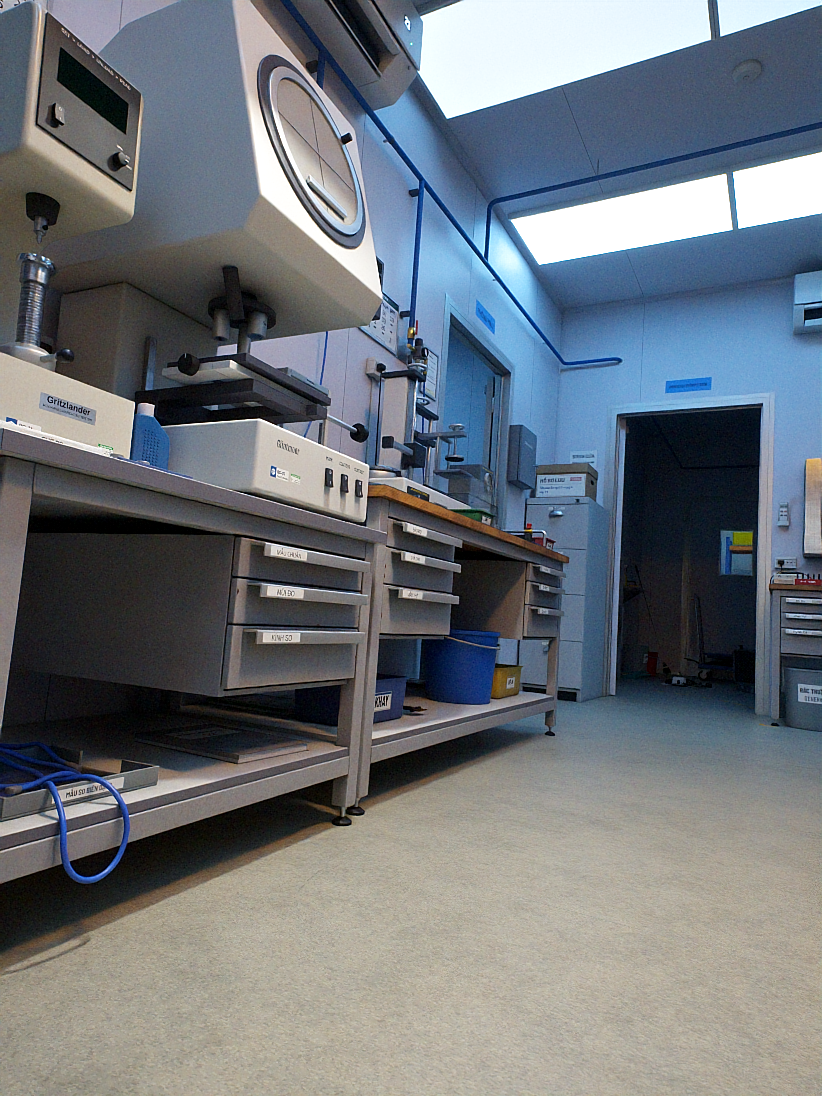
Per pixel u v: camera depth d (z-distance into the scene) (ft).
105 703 6.153
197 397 4.967
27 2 3.753
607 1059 2.665
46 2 5.621
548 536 15.643
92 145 3.977
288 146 4.786
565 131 11.793
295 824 5.188
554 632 10.168
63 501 3.220
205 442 4.465
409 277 10.933
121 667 4.481
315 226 4.909
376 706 6.449
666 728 11.893
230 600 4.157
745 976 3.398
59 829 3.167
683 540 28.161
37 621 4.886
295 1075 2.448
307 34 8.285
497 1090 2.445
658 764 8.582
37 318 3.998
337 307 5.413
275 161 4.620
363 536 5.233
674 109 11.184
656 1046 2.773
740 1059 2.742
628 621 26.836
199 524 3.863
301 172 4.866
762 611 15.439
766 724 13.582
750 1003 3.157
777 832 5.965
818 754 10.378
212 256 4.771
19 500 2.967
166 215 4.718
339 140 5.548
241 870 4.237
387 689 6.617
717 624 27.258
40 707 5.626
